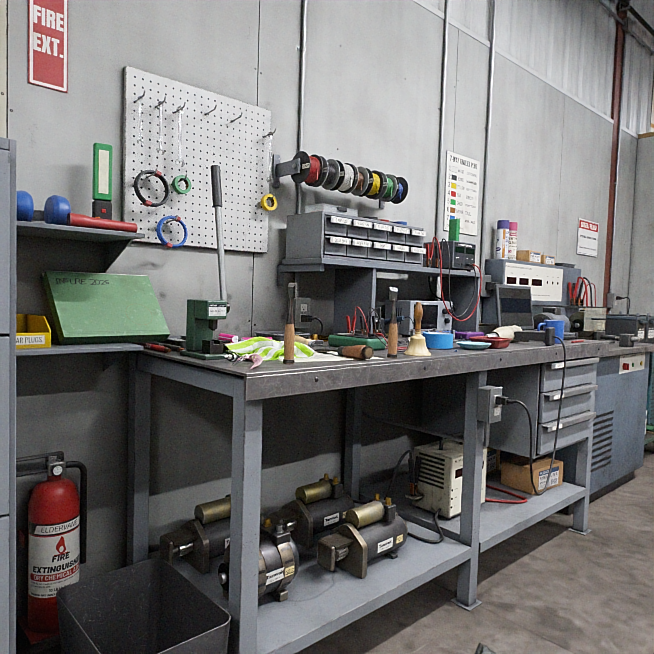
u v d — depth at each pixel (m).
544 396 2.162
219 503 1.726
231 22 1.880
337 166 2.029
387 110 2.438
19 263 1.484
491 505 2.262
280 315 2.097
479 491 1.893
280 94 2.037
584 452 2.520
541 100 3.373
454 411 2.447
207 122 1.819
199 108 1.797
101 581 1.314
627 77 4.321
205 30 1.816
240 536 1.227
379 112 2.403
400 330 2.371
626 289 4.528
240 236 1.933
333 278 2.276
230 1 1.873
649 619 1.856
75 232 1.356
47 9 1.491
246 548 1.234
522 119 3.233
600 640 1.732
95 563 1.673
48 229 1.305
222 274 1.444
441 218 2.754
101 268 1.633
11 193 0.928
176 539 1.626
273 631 1.373
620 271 4.414
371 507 1.734
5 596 0.942
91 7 1.570
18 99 1.460
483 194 2.999
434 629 1.762
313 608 1.479
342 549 1.658
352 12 2.259
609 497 3.015
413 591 1.986
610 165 4.151
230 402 1.969
